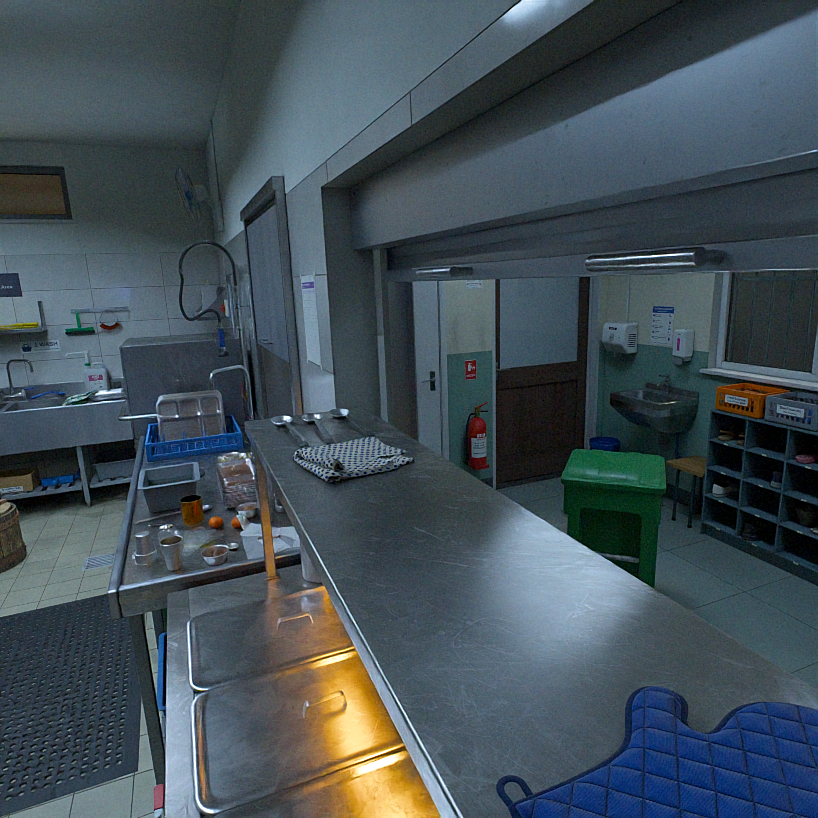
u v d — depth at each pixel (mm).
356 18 1194
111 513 4637
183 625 1515
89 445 5155
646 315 4510
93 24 2643
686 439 4291
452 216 1083
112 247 5005
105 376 5031
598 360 4984
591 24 625
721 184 642
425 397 4410
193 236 5234
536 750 472
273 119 2126
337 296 1701
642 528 2780
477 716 511
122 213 4984
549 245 974
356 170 1397
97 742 2278
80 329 4998
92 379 4994
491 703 526
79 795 2051
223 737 1129
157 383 3483
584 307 4947
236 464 2629
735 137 538
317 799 986
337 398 1763
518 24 688
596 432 5136
